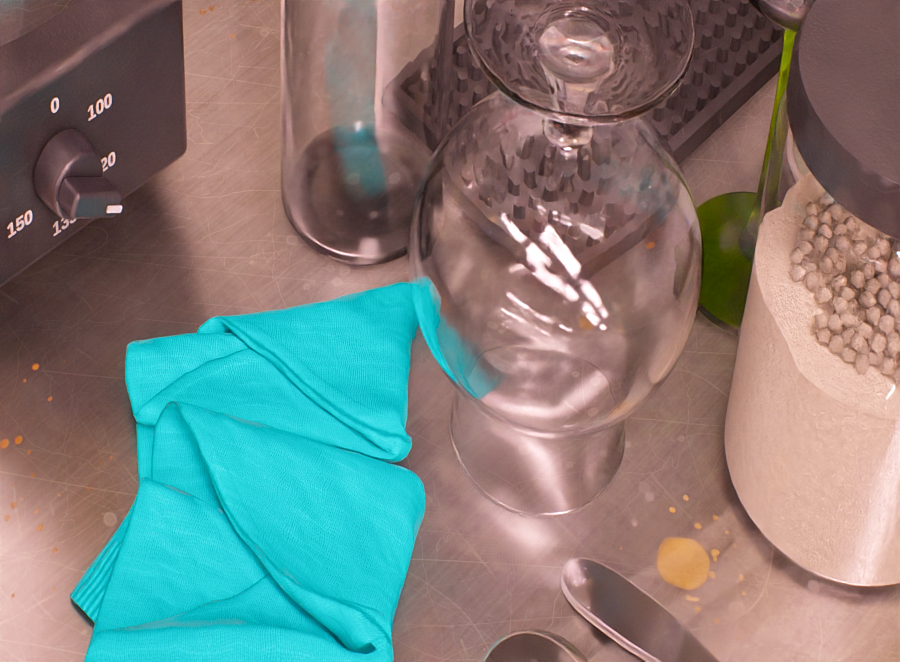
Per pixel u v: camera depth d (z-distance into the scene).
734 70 0.894
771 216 0.735
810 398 0.699
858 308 0.710
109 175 0.792
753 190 0.857
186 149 0.821
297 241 0.824
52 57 0.748
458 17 0.909
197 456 0.748
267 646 0.679
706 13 0.910
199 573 0.718
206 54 0.884
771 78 0.898
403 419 0.751
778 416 0.717
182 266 0.812
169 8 0.775
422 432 0.771
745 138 0.875
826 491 0.716
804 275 0.712
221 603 0.709
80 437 0.759
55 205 0.755
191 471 0.745
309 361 0.763
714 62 0.891
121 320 0.793
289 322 0.776
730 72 0.887
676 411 0.785
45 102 0.747
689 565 0.743
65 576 0.723
